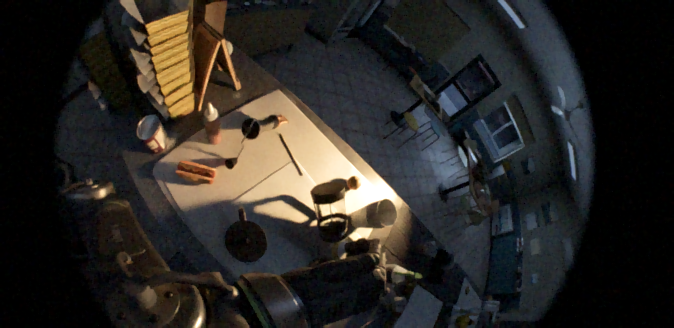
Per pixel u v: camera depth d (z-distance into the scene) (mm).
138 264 55
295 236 566
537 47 943
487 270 2660
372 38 3784
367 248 153
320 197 491
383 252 152
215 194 504
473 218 1752
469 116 3471
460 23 2209
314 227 608
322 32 2810
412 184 2308
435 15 2449
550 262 1168
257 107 711
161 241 847
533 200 2661
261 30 1484
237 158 570
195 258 390
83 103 602
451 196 2756
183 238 397
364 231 686
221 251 437
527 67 1634
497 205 2035
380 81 3191
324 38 2886
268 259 493
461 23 2194
